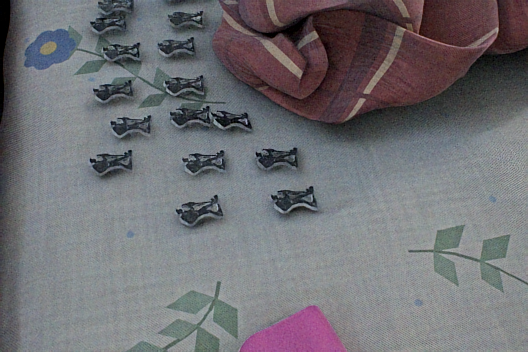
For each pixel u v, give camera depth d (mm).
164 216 391
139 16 498
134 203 396
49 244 380
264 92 442
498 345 343
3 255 389
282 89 413
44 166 415
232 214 392
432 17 426
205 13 501
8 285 375
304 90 416
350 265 370
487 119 438
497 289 363
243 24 460
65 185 404
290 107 433
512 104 446
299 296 359
